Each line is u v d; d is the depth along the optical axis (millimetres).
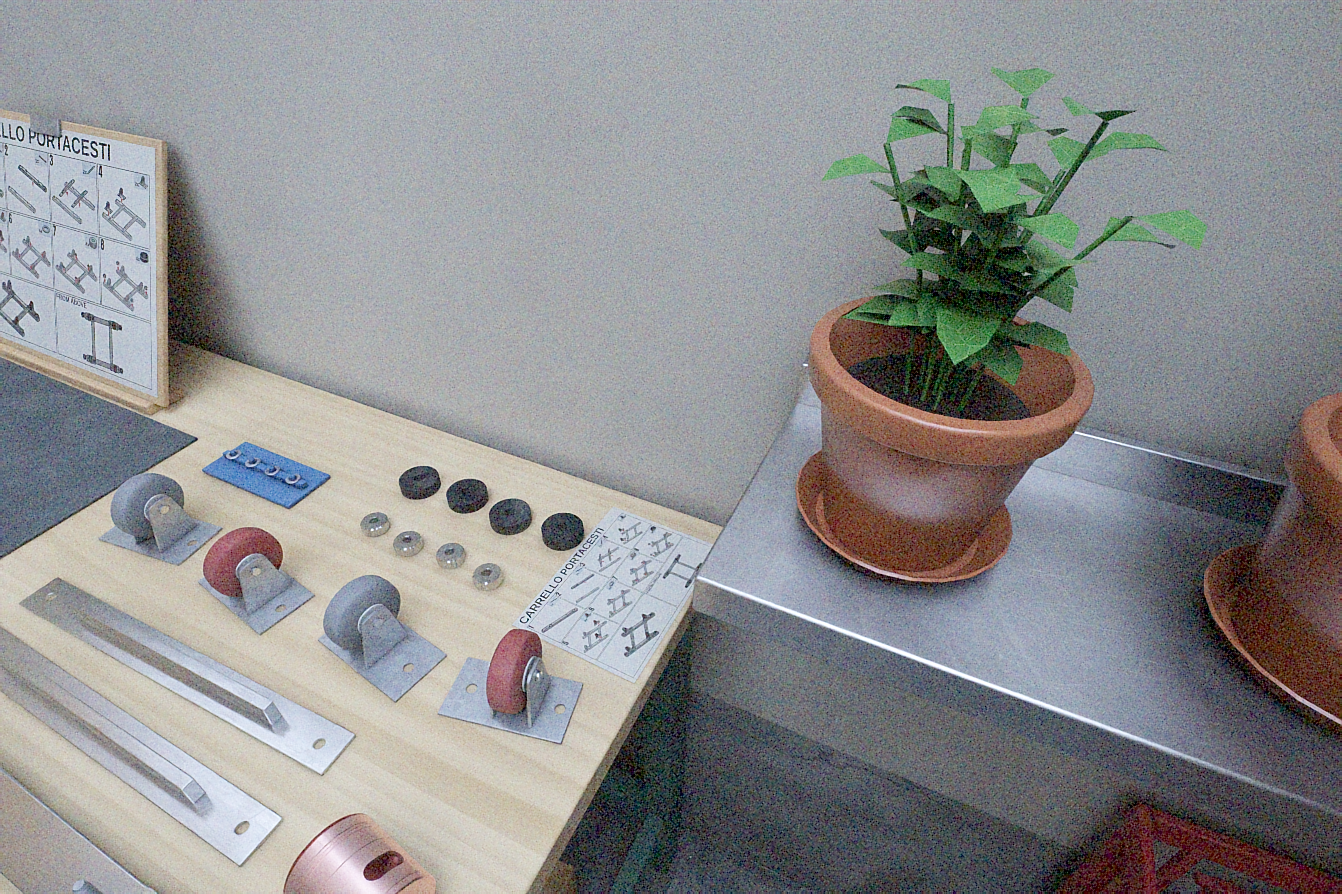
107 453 809
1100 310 479
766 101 496
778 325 594
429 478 772
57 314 916
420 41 589
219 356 993
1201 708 382
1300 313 429
